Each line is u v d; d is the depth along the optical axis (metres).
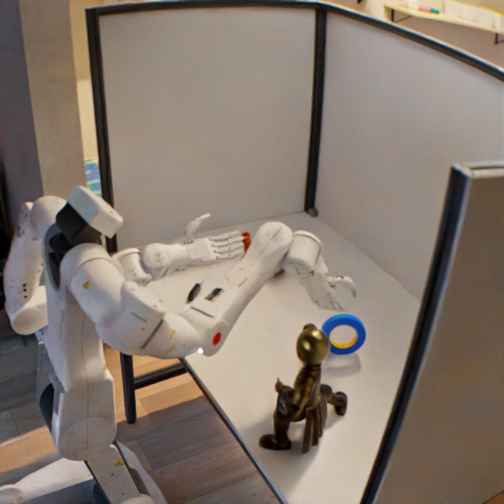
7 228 2.918
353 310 1.825
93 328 1.354
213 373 1.665
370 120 1.702
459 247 0.655
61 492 1.895
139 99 1.697
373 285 1.912
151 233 2.080
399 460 0.963
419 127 1.514
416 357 0.817
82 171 1.927
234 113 1.842
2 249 2.633
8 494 1.884
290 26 1.645
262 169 2.047
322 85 1.825
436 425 0.939
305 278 1.410
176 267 1.646
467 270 0.692
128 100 1.688
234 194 2.085
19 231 1.436
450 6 2.569
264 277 1.378
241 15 1.572
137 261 1.609
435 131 1.460
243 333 1.768
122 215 1.985
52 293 1.317
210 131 1.866
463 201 0.608
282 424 1.430
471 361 0.850
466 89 1.262
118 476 1.726
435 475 1.077
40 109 1.710
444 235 0.667
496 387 0.950
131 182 1.907
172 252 1.615
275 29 1.641
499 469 1.238
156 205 2.005
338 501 1.375
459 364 0.840
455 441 1.017
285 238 1.368
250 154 1.984
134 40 1.541
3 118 2.167
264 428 1.530
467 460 1.105
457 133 1.382
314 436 1.435
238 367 1.676
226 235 1.688
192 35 1.584
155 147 1.843
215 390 1.623
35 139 1.791
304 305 1.846
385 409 1.550
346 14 1.497
